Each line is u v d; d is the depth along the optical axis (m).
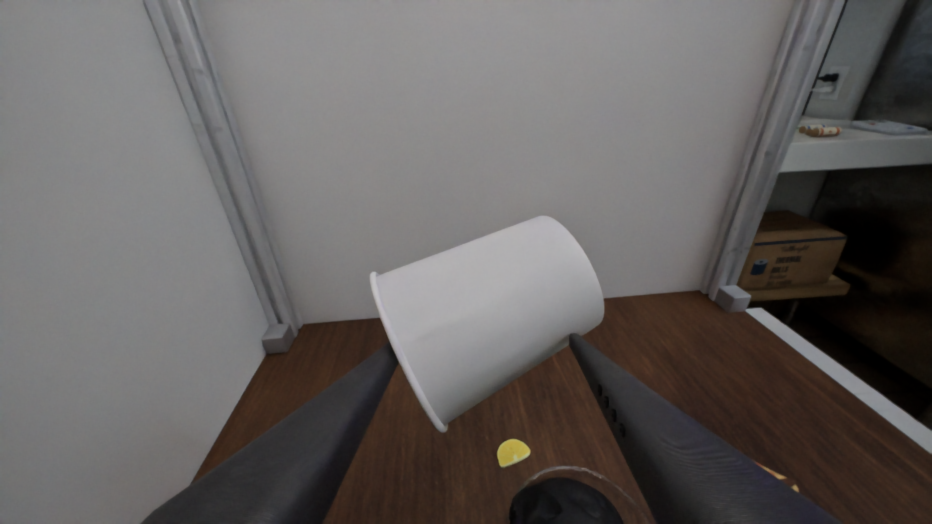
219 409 0.366
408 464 0.328
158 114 0.315
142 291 0.285
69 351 0.227
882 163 1.053
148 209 0.297
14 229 0.203
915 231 1.169
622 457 0.326
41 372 0.211
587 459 0.325
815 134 1.065
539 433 0.350
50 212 0.222
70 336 0.228
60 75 0.235
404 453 0.337
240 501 0.066
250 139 0.395
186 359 0.326
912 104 1.156
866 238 1.309
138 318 0.279
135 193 0.285
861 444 0.328
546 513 0.208
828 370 0.409
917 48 1.135
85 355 0.237
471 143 0.418
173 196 0.325
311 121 0.391
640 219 0.486
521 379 0.411
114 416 0.254
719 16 0.379
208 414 0.349
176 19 0.315
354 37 0.358
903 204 1.195
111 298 0.258
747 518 0.061
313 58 0.364
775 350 0.436
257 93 0.374
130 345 0.270
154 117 0.310
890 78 1.208
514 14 0.361
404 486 0.311
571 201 0.464
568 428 0.354
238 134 0.386
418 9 0.352
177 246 0.326
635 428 0.091
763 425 0.349
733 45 0.393
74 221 0.236
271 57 0.360
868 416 0.353
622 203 0.472
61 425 0.219
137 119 0.293
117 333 0.261
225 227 0.399
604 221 0.483
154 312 0.295
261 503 0.066
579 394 0.390
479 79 0.387
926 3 1.107
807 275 1.319
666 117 0.424
